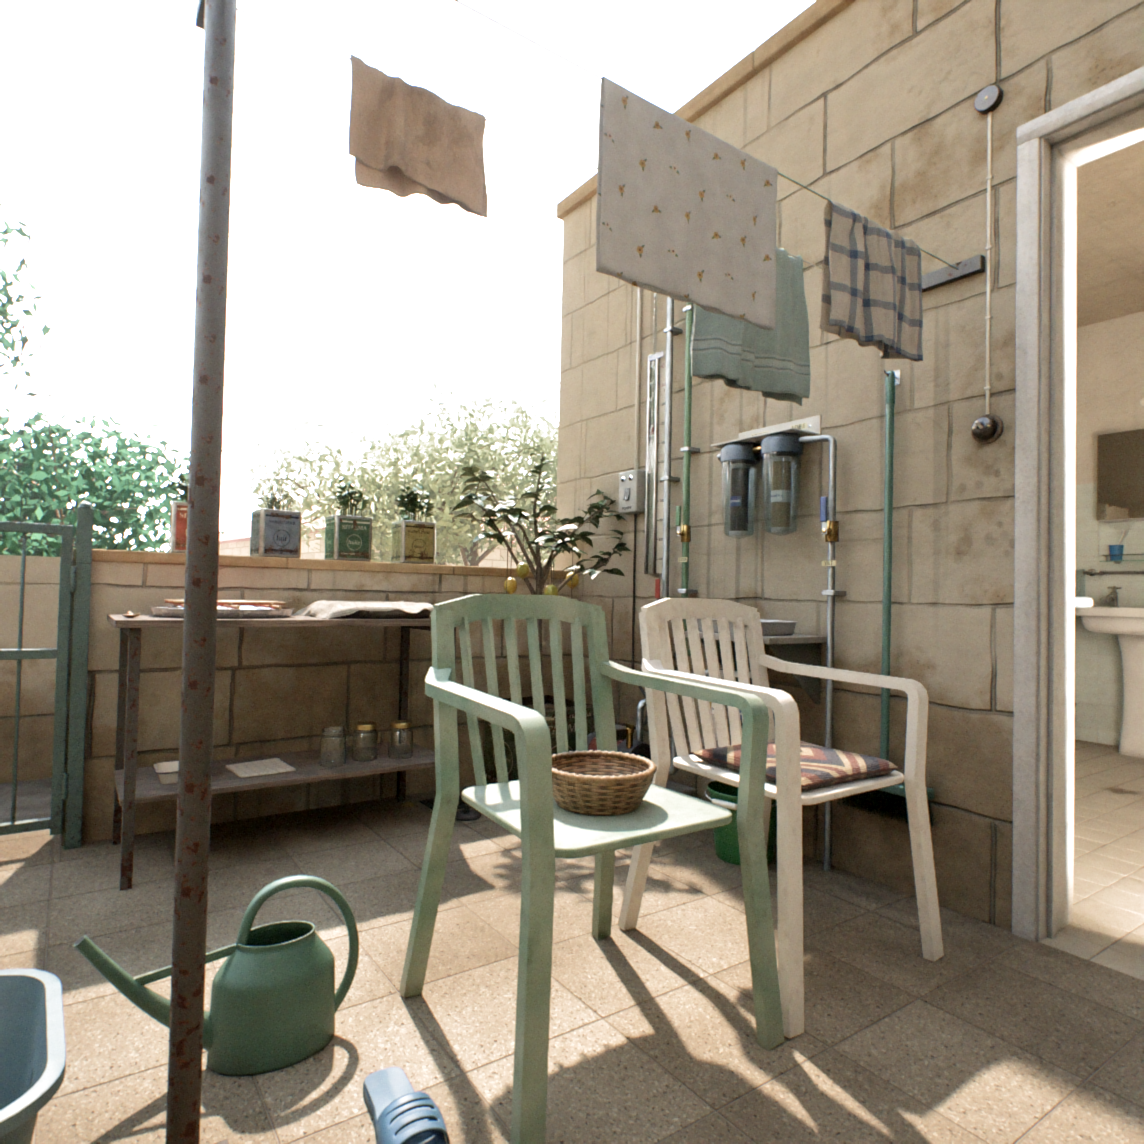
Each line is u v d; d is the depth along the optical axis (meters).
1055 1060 1.318
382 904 1.912
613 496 3.243
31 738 3.049
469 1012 1.428
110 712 2.367
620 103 1.291
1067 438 1.897
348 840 2.396
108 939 1.691
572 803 1.307
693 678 1.618
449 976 1.562
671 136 1.362
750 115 2.643
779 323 1.851
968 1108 1.187
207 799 0.994
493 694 1.557
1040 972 1.632
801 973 1.393
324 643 2.764
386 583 2.906
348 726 2.814
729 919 1.867
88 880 2.026
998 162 1.918
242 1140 1.085
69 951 1.632
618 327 3.252
